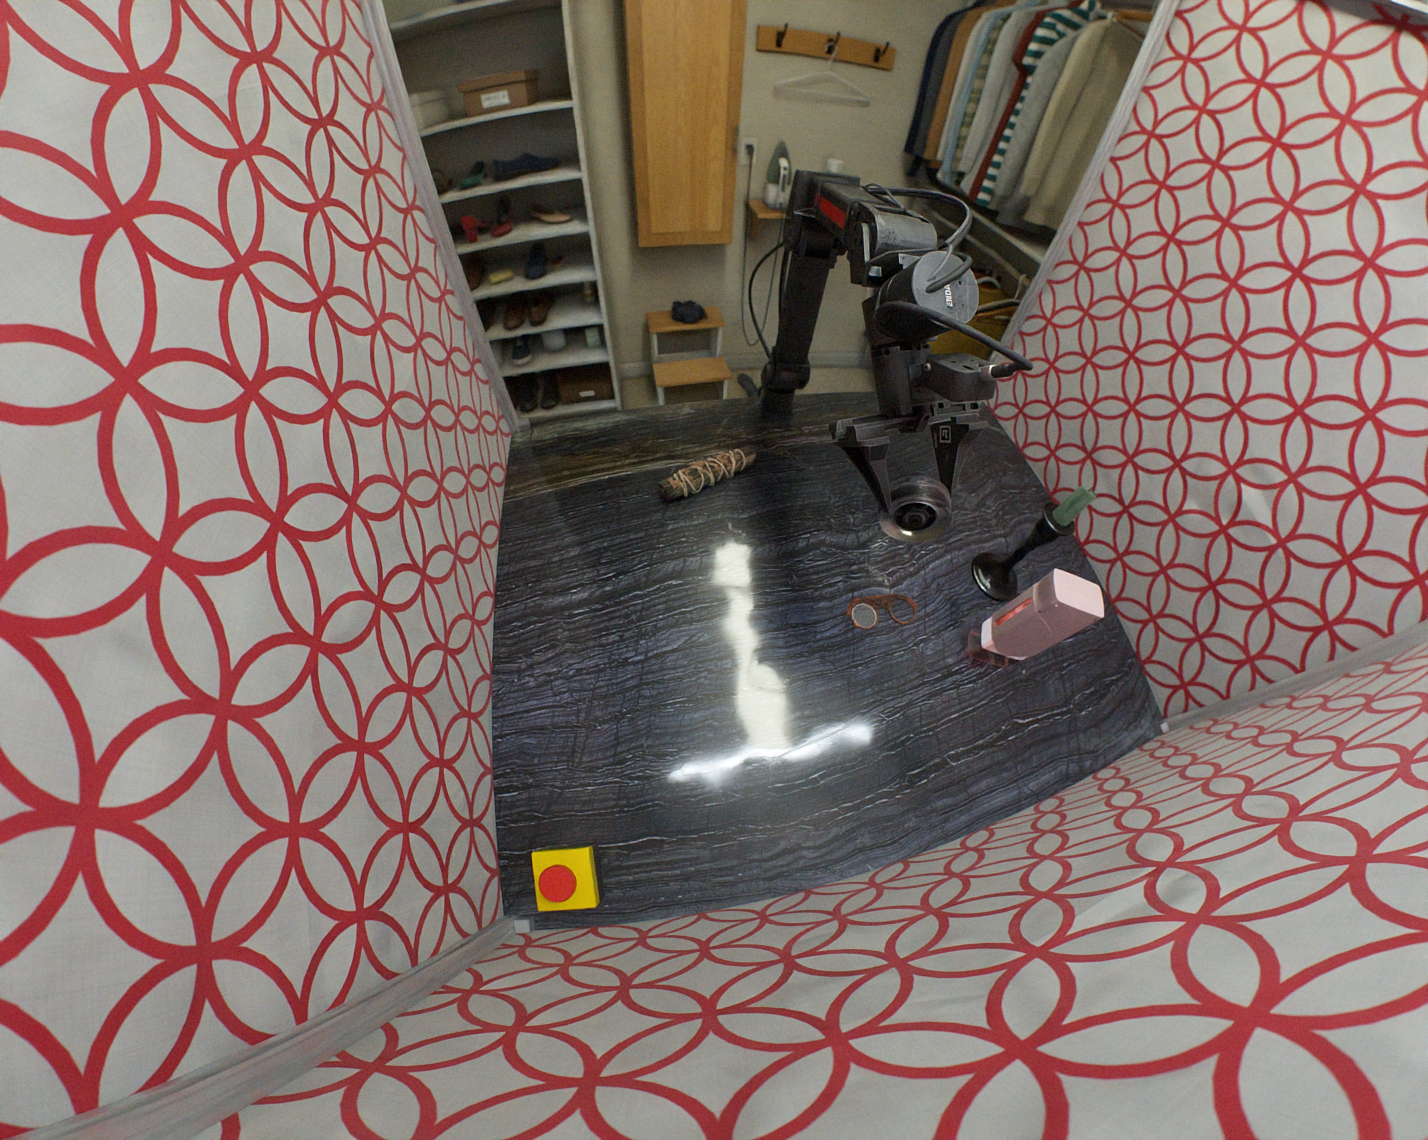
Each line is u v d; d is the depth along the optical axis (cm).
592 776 50.3
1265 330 28.4
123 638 10.6
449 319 51.6
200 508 15.7
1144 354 48.2
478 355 63.3
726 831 47.5
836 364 238.8
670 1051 16.0
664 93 101.6
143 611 11.8
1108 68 50.3
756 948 29.4
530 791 48.9
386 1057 13.2
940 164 120.6
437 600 44.4
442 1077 12.5
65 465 7.9
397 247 36.3
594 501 71.5
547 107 90.4
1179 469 46.8
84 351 8.1
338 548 28.4
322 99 19.3
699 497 72.2
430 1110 9.9
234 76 10.7
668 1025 18.8
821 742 53.0
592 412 211.5
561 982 26.0
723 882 44.4
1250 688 36.9
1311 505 27.4
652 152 119.7
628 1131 9.9
